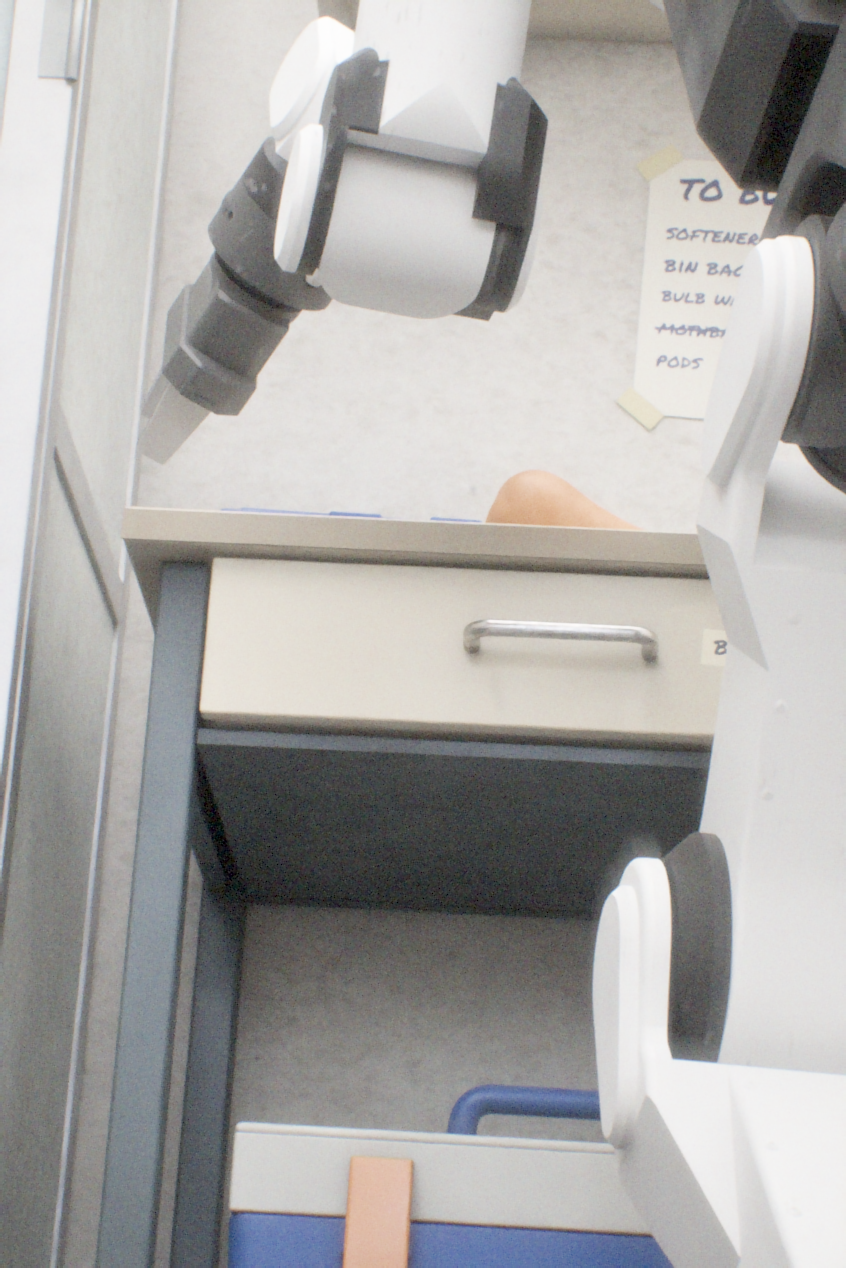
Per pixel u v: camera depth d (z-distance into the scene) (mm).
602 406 2468
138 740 2391
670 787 1989
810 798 1658
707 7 1695
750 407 1588
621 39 2563
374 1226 1879
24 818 2028
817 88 1612
